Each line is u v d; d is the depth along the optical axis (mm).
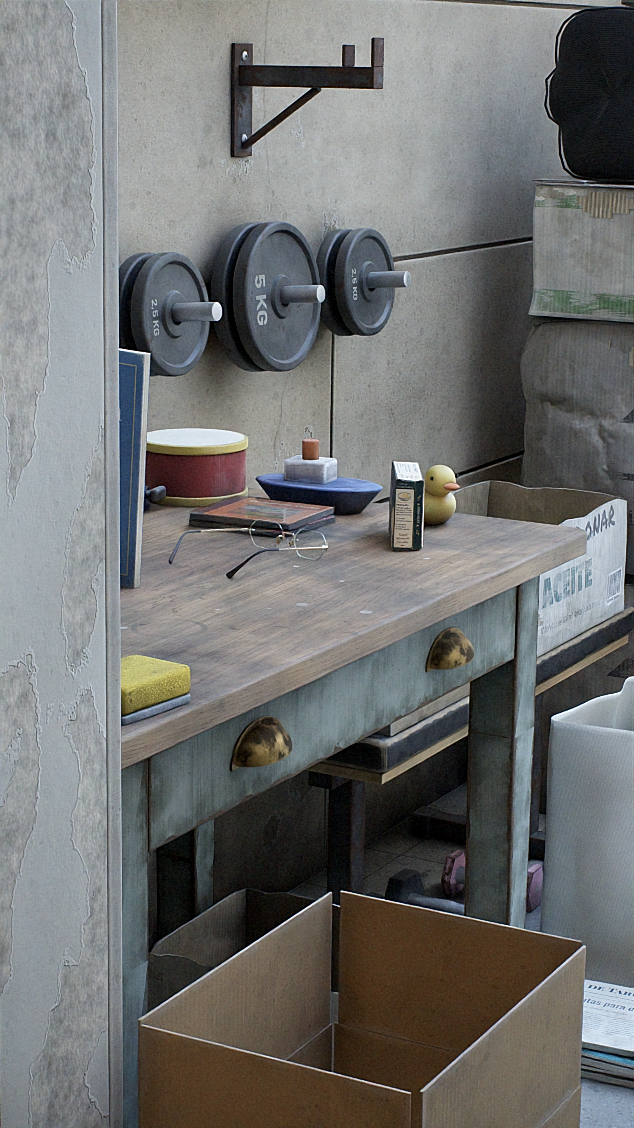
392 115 3632
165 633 2263
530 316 4208
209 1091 1892
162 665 2014
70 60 1691
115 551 1825
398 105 3646
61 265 1712
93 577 1801
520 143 4075
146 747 1949
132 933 2045
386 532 2759
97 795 1845
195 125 3127
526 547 2686
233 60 3185
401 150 3674
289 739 2221
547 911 3298
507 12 3961
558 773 3234
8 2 1617
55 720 1779
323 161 3453
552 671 3503
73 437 1754
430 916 2184
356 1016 2248
